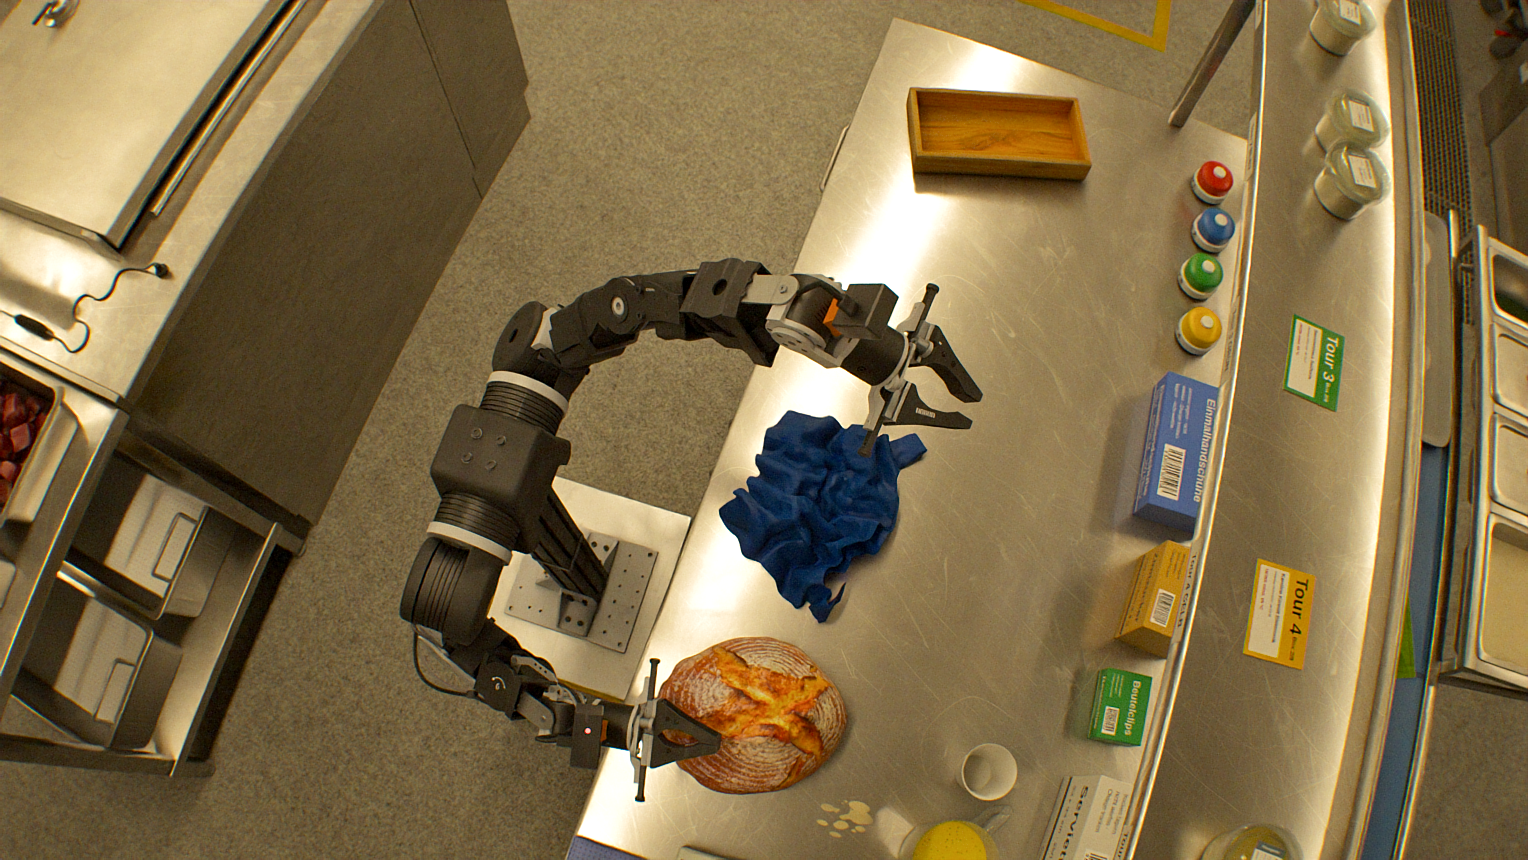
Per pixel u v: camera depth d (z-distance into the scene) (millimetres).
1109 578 1346
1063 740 1264
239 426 1783
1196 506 1318
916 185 1571
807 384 1441
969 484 1392
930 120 1607
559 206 2589
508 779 2068
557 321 1072
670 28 2827
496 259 2528
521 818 2038
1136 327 1489
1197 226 1532
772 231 2572
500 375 1094
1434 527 1421
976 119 1611
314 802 2025
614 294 965
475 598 1006
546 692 1137
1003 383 1449
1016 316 1489
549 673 1122
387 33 1811
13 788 1972
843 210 1549
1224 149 1627
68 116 1545
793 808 1229
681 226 2572
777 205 2602
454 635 1016
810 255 1518
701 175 2632
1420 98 2897
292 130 1634
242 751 2056
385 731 2093
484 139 2426
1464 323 2552
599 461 2337
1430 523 1423
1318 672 847
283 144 1624
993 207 1560
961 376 905
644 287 933
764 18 2849
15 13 1664
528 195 2601
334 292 1984
